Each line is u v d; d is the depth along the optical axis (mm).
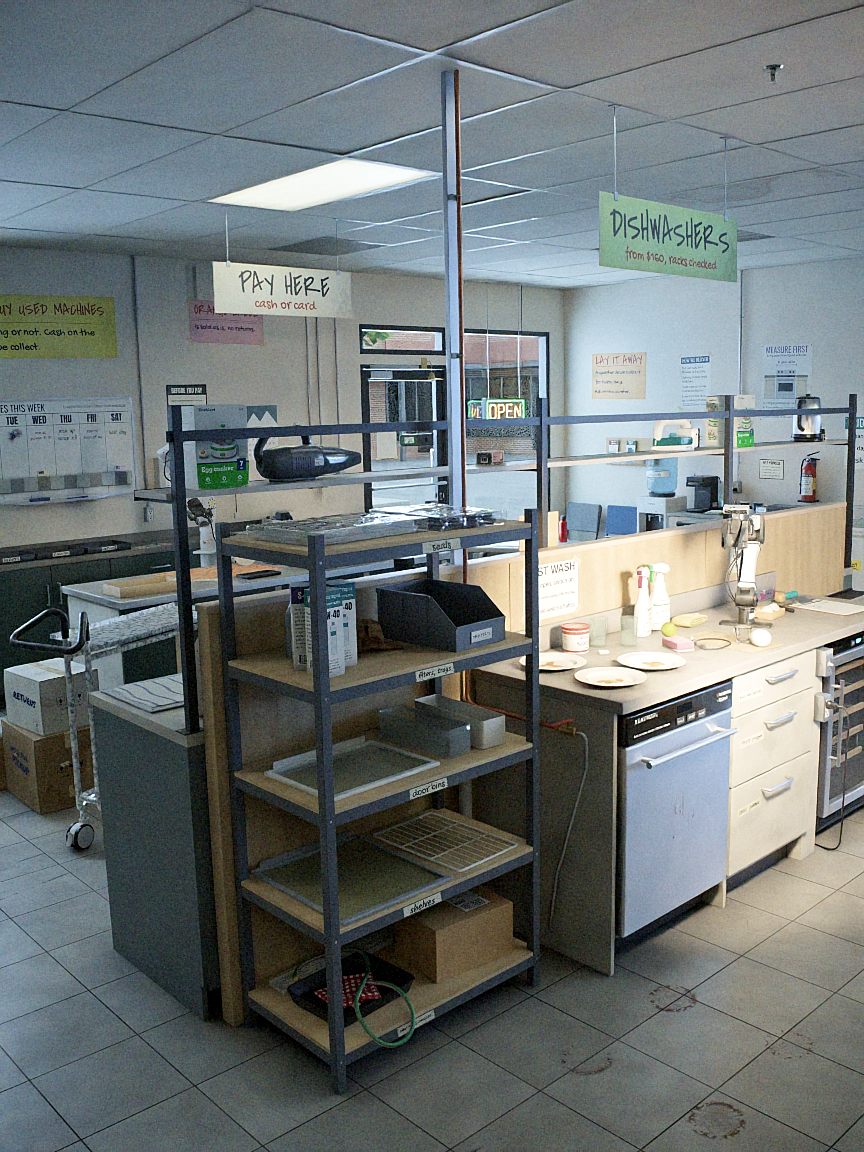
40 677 4787
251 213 5701
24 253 6589
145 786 3210
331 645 2701
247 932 3044
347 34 2955
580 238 6848
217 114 3729
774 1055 2888
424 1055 2941
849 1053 2881
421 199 5455
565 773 3374
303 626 2769
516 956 3241
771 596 4740
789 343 8394
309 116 3796
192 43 2968
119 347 7089
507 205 5641
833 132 4123
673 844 3454
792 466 8509
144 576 5699
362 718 3316
